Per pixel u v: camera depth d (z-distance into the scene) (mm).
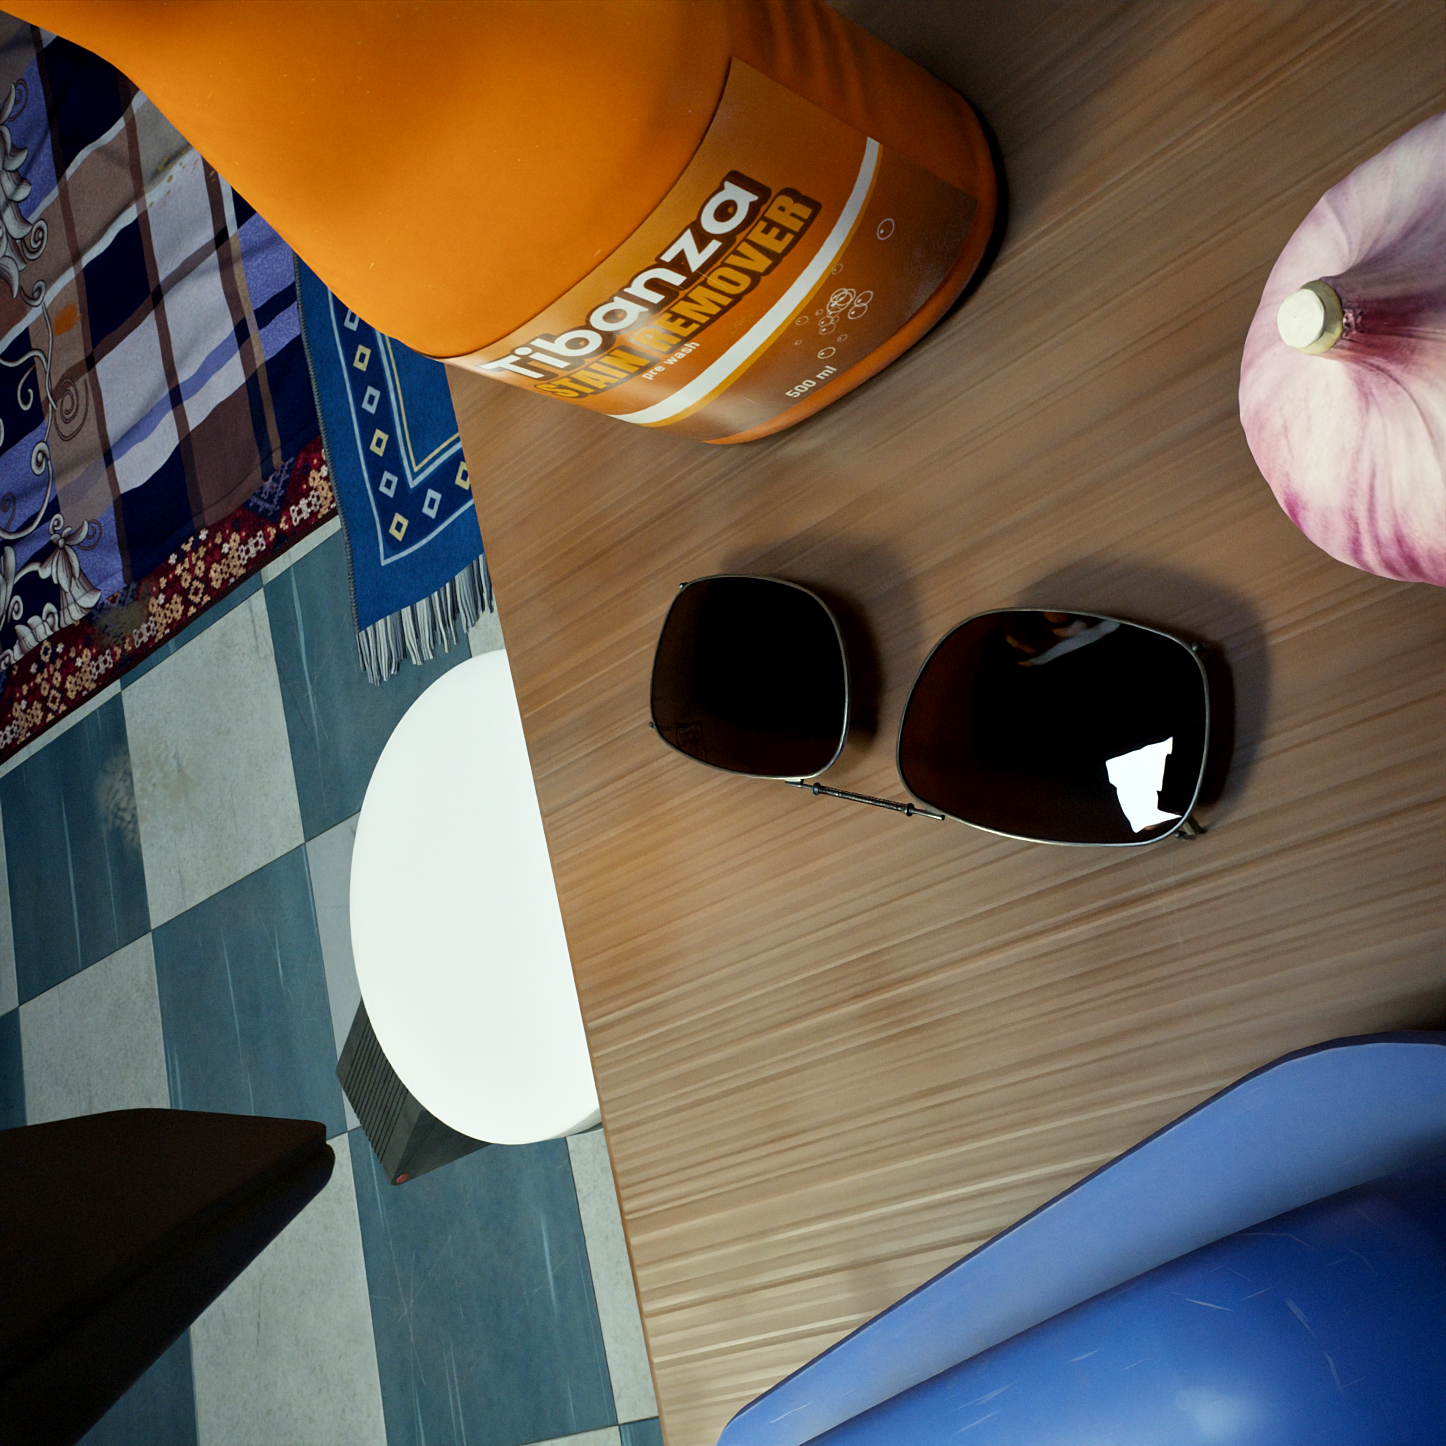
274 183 231
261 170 228
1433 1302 164
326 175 229
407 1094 897
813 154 250
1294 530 250
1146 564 266
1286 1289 164
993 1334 232
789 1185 303
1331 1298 163
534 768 360
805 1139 301
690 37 230
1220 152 265
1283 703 249
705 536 331
